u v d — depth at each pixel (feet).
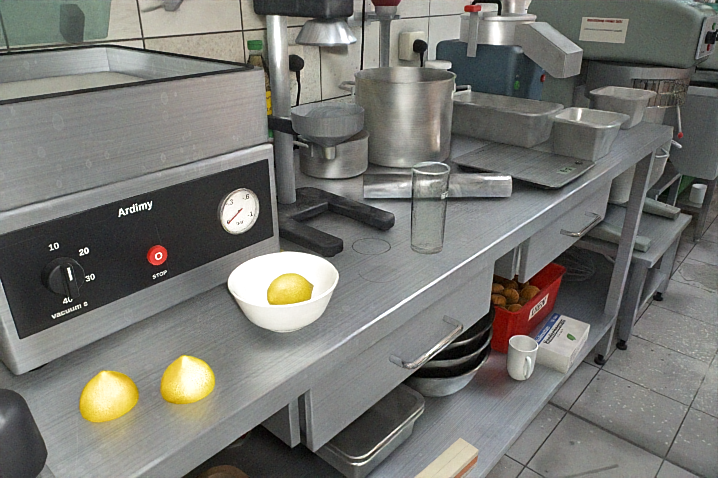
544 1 6.662
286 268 2.484
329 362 2.192
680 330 7.364
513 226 3.257
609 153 4.636
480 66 5.383
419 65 5.959
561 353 5.406
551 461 5.357
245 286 2.370
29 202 1.802
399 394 4.515
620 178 6.692
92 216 1.963
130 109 1.965
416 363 2.583
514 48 5.146
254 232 2.564
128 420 1.818
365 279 2.680
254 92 2.350
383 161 4.278
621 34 6.205
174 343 2.207
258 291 2.429
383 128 4.171
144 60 2.930
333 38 2.636
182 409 1.866
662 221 7.346
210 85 2.181
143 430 1.778
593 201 4.354
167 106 2.069
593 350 6.971
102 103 1.885
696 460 5.357
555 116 4.444
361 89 4.208
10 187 1.743
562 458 5.390
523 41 5.209
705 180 10.942
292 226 3.049
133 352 2.153
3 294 1.818
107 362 2.096
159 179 2.130
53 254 1.897
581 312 6.461
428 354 2.646
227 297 2.528
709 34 5.796
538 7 6.733
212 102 2.210
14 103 1.704
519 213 3.438
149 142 2.056
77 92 1.840
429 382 4.736
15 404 0.845
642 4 5.972
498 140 4.905
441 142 4.295
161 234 2.196
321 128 2.764
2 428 0.816
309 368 2.104
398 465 4.422
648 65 6.150
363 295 2.544
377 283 2.645
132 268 2.141
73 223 1.919
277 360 2.108
